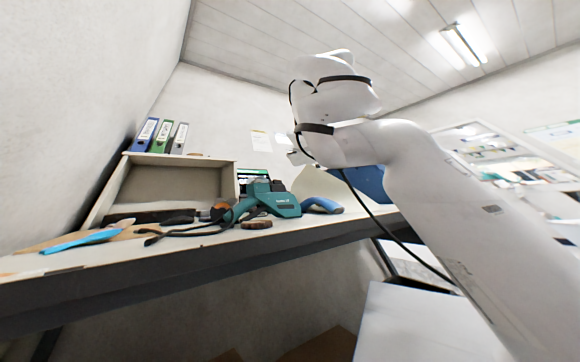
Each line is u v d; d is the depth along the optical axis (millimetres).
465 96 2511
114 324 460
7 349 376
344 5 1397
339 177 920
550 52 2009
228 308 576
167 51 1010
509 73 2224
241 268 233
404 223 468
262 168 1139
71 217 472
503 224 133
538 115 1955
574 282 107
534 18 1610
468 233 139
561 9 1541
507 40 1837
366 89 261
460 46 1792
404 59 2012
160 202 715
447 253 146
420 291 230
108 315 467
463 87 2558
